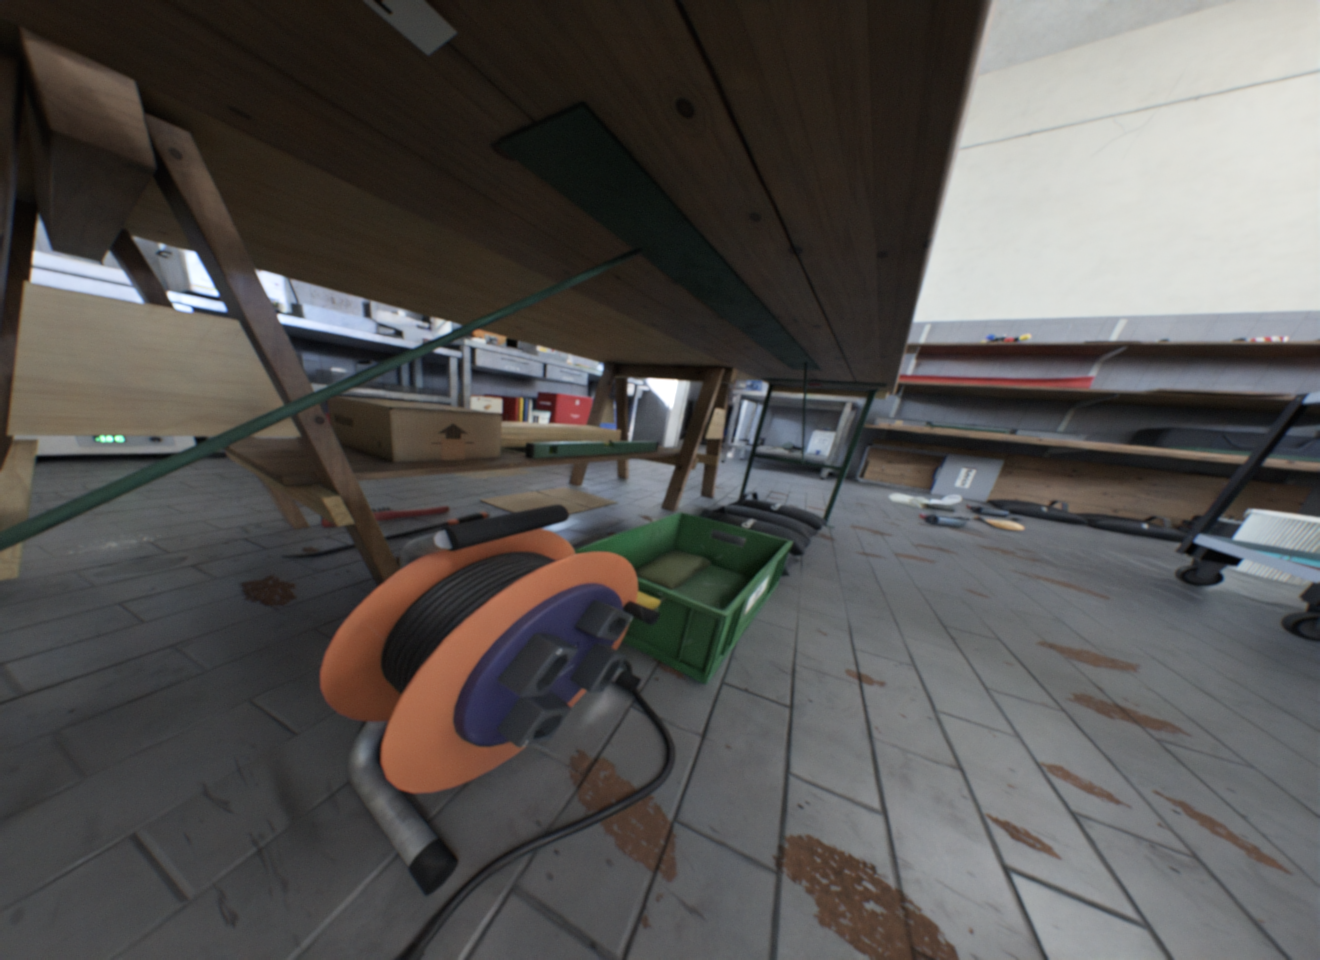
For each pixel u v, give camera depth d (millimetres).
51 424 295
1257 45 1830
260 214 478
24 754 328
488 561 368
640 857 303
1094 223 2217
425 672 235
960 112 198
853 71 181
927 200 271
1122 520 2014
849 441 3162
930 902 295
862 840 334
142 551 692
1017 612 853
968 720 497
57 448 1145
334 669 285
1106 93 2100
